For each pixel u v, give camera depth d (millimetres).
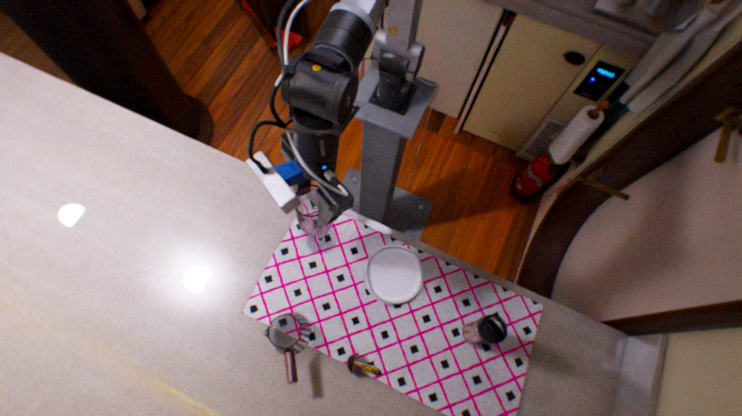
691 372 602
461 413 700
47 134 866
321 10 2228
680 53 1027
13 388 690
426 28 1557
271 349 729
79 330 728
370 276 777
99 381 700
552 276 1517
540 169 1623
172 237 796
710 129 975
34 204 809
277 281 769
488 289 780
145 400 692
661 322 676
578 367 739
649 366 670
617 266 1130
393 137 972
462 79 1711
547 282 1509
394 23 695
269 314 747
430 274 786
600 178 1306
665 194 1055
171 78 1592
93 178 834
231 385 705
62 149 854
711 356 580
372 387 713
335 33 430
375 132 987
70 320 733
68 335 724
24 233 787
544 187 1786
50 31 1135
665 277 913
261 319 743
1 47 2051
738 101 885
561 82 1436
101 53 1251
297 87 422
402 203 1818
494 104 1679
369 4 455
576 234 1503
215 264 780
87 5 1127
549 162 1556
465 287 779
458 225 1804
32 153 848
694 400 576
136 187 830
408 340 740
